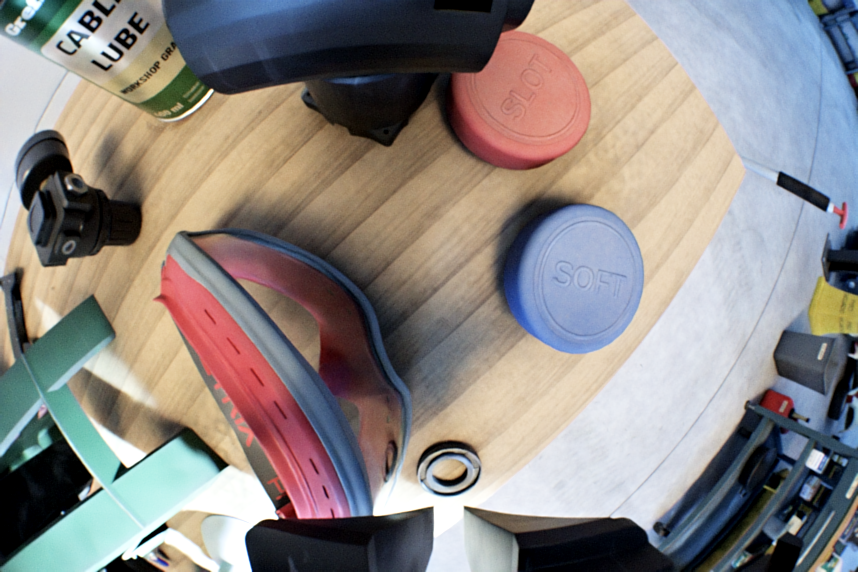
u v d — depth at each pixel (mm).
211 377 139
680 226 182
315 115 149
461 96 123
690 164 180
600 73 167
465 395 170
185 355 148
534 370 174
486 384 171
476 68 63
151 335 144
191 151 140
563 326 134
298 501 93
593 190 171
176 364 147
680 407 985
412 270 162
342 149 153
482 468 176
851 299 856
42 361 77
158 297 100
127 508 80
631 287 138
